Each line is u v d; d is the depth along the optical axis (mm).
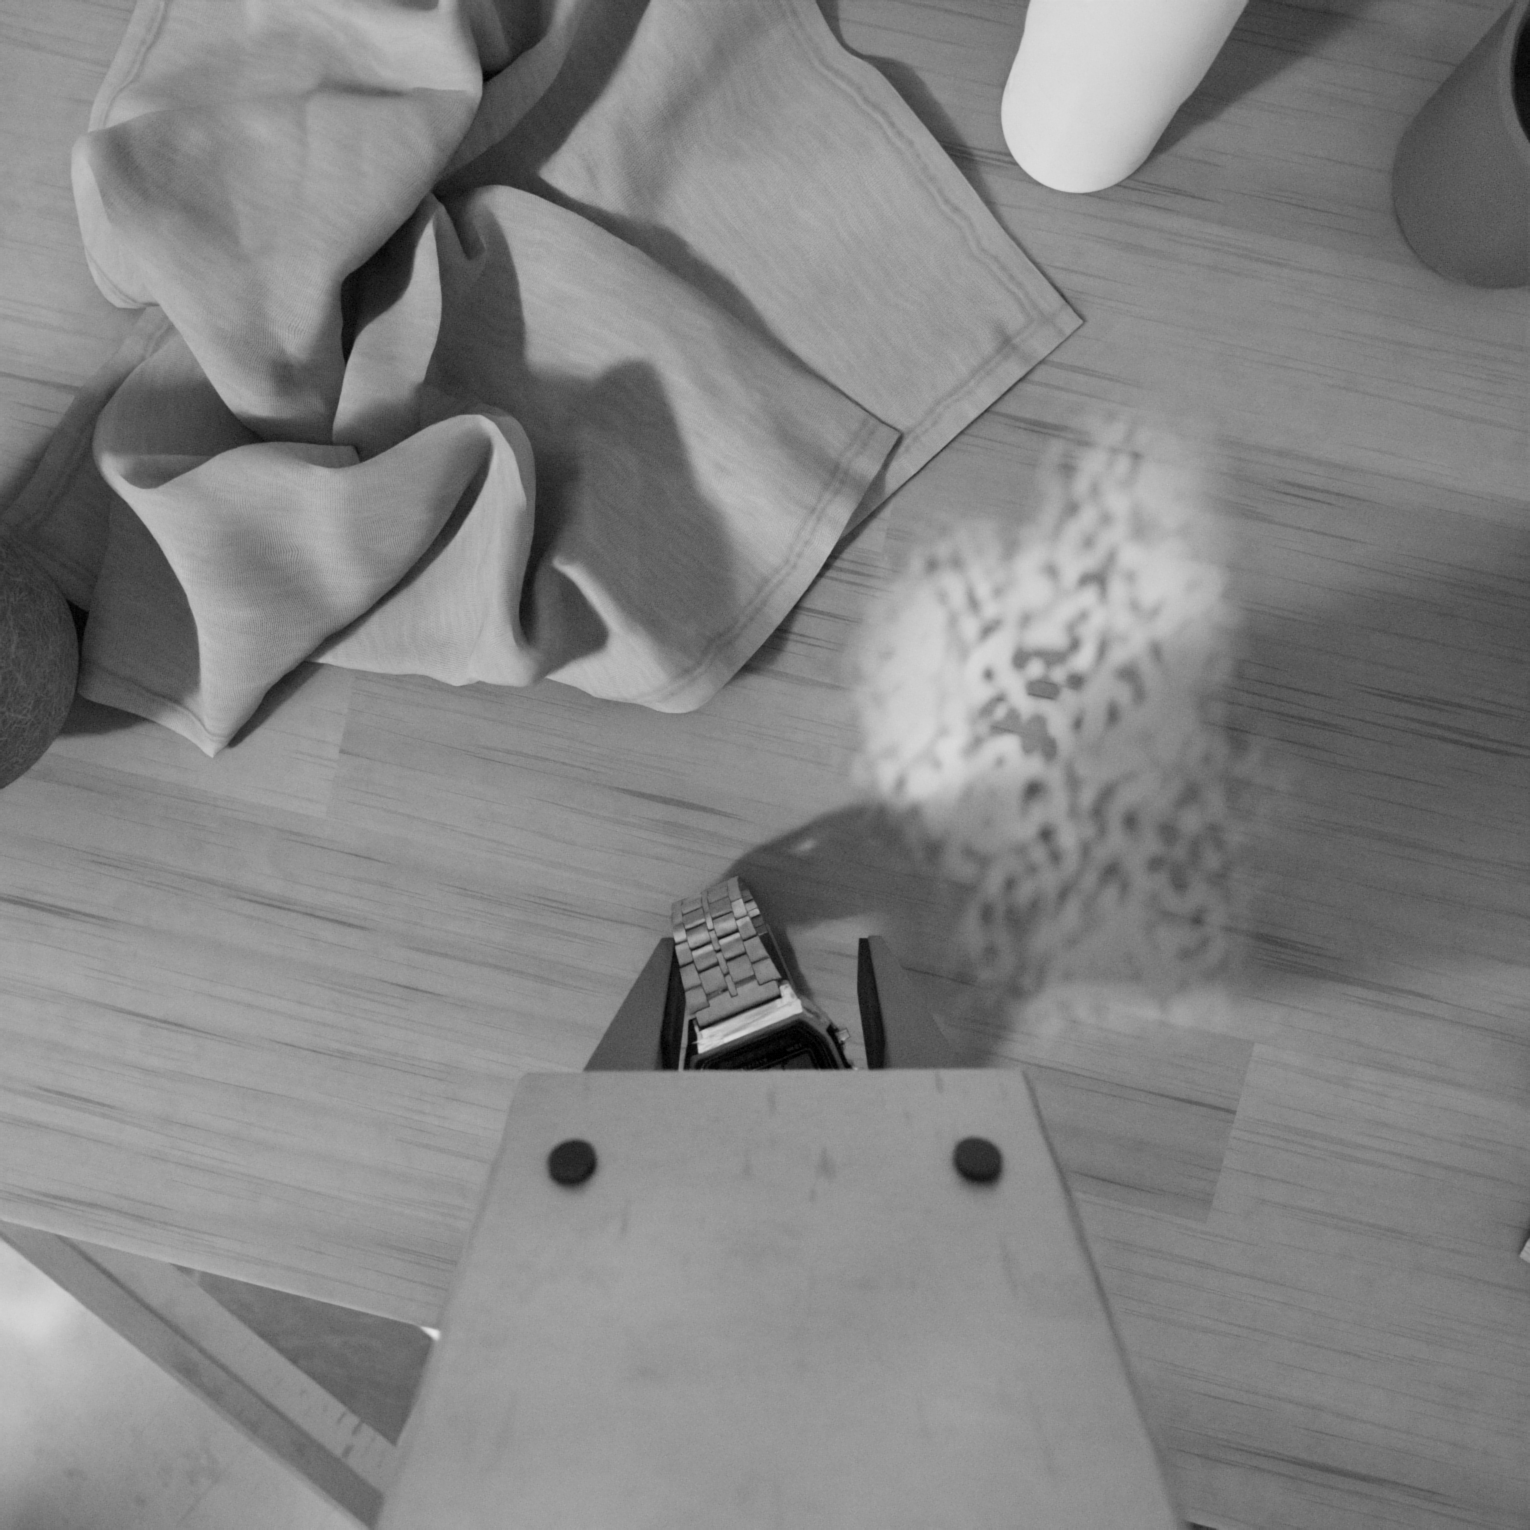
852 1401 91
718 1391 93
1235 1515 223
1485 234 191
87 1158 229
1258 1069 218
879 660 217
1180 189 210
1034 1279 103
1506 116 173
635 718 220
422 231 198
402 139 188
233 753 224
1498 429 210
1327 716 214
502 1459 87
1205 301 211
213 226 191
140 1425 370
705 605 210
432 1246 227
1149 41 162
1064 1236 107
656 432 213
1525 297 209
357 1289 228
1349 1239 219
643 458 215
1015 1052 220
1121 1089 220
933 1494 84
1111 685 215
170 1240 230
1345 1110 218
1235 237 210
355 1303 229
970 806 217
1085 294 212
